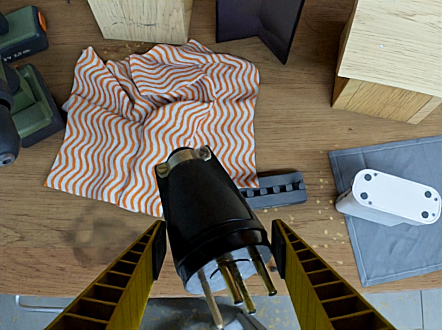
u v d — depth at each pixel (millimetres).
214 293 516
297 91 610
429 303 1371
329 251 536
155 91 569
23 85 506
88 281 517
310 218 549
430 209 444
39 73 585
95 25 639
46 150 571
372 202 445
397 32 425
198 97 594
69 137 575
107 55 622
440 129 596
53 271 520
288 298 1371
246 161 571
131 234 537
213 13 651
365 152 580
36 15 594
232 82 609
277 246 181
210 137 580
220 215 182
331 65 625
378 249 537
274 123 593
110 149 557
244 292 195
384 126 595
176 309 1352
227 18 579
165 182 218
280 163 573
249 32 624
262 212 550
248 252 180
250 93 601
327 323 106
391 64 443
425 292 1384
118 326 112
